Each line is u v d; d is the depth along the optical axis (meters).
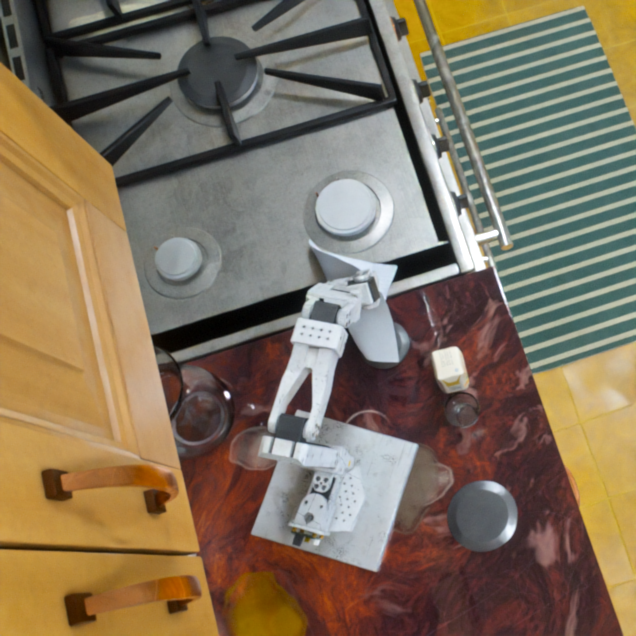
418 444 1.176
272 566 1.132
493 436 1.179
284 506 1.140
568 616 1.115
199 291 1.249
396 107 1.334
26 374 0.455
